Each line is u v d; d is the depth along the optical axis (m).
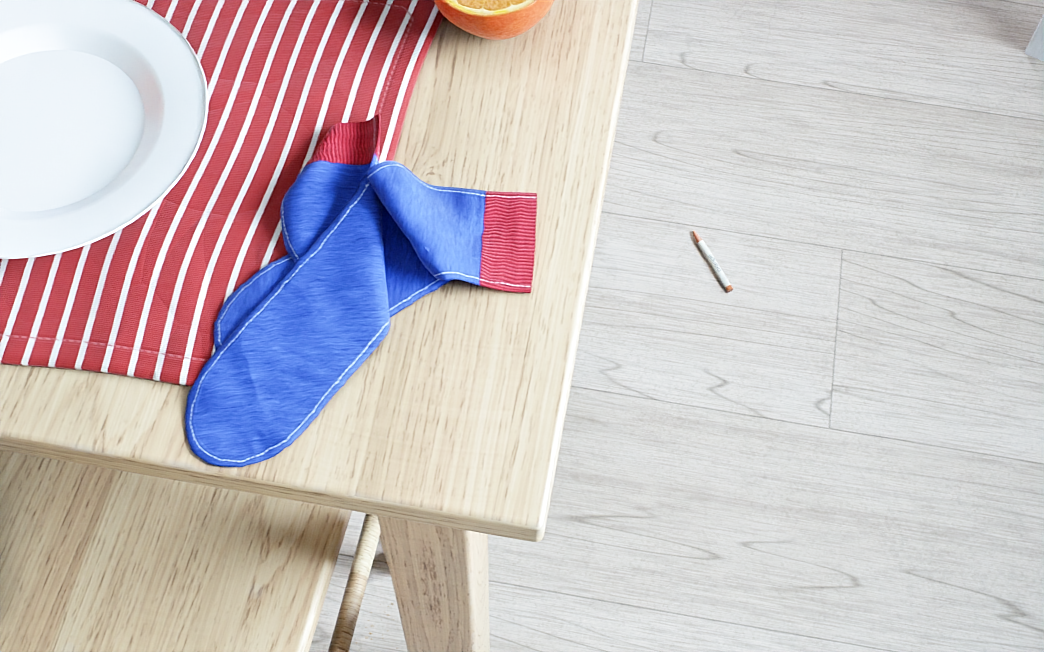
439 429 0.684
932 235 1.638
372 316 0.703
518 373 0.700
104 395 0.690
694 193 1.661
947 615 1.410
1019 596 1.421
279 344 0.697
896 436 1.508
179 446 0.677
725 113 1.722
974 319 1.582
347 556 1.430
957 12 1.810
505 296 0.722
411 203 0.721
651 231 1.634
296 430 0.680
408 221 0.714
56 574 0.947
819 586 1.423
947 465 1.492
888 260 1.619
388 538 0.869
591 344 1.558
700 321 1.575
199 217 0.740
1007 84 1.752
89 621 0.932
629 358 1.550
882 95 1.740
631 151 1.690
